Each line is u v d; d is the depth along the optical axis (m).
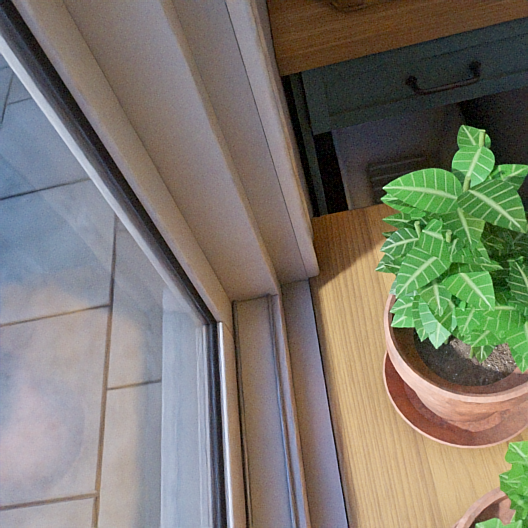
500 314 0.330
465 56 0.965
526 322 0.337
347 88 1.000
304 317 0.594
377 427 0.517
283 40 0.934
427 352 0.445
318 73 0.958
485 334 0.345
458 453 0.490
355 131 1.791
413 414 0.504
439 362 0.439
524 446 0.260
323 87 0.983
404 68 0.974
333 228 0.646
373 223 0.638
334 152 1.977
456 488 0.475
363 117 1.049
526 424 0.470
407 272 0.332
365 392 0.536
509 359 0.428
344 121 1.053
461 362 0.435
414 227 0.355
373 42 0.905
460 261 0.319
